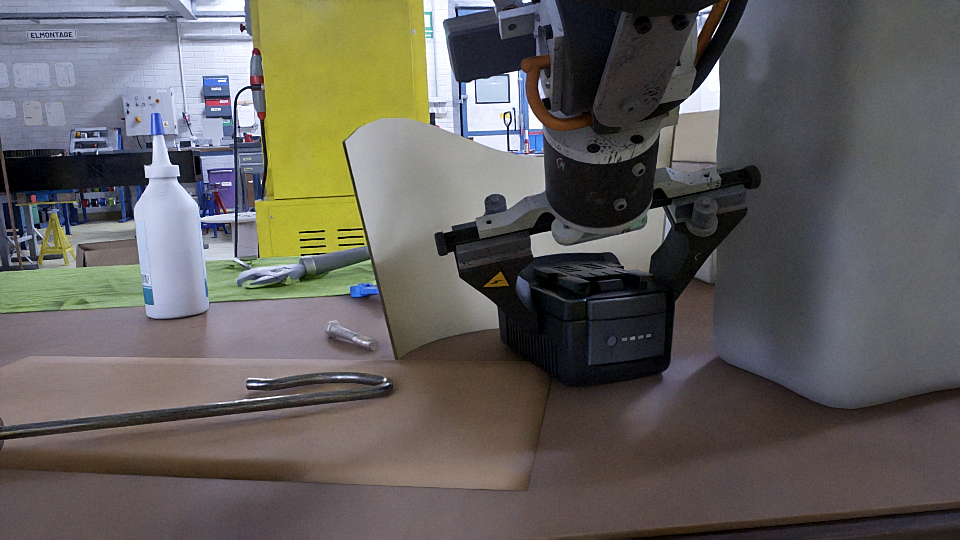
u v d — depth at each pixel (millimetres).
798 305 395
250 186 9459
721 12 311
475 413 395
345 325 607
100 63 9384
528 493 304
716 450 337
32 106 9285
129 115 9345
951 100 364
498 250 388
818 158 369
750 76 419
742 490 298
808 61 374
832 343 373
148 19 9427
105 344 575
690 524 274
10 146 9303
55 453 363
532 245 587
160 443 371
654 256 454
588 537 271
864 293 366
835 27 351
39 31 9162
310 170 2827
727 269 453
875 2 340
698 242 412
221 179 9360
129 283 848
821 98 365
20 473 341
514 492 305
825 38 358
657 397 409
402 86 2821
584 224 363
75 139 9152
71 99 9376
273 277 788
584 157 326
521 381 445
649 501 292
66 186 5507
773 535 271
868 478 303
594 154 323
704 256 424
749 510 282
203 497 311
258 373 482
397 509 294
